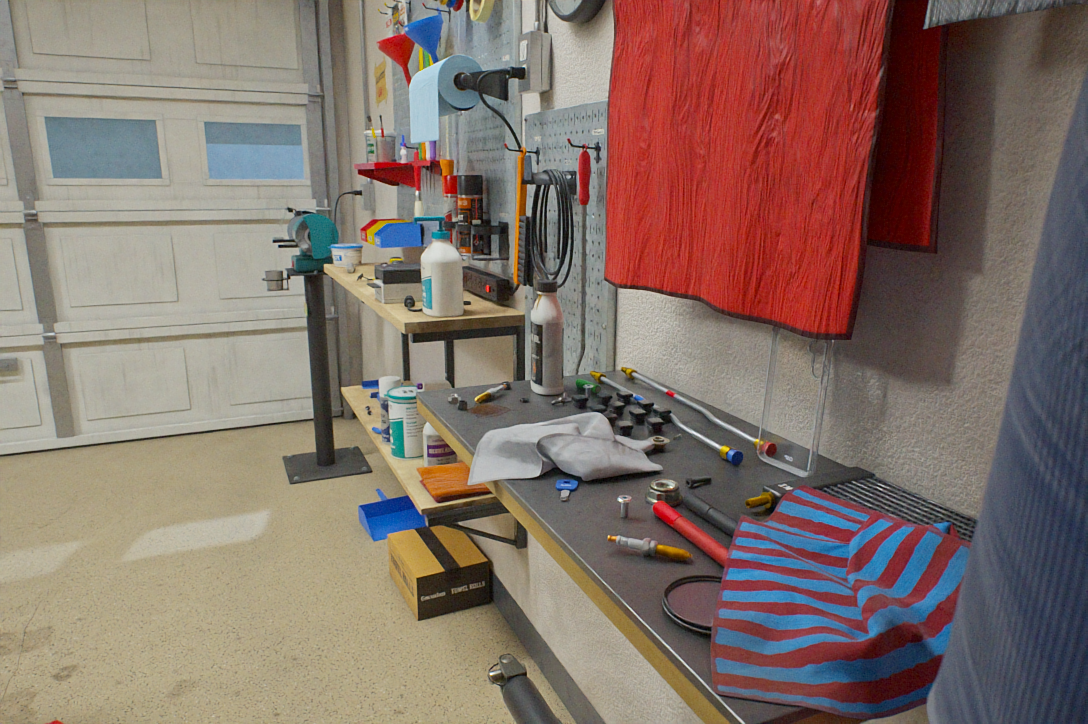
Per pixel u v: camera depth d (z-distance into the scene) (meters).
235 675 1.934
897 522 0.679
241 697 1.853
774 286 0.876
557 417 1.099
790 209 0.839
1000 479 0.255
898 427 0.847
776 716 0.490
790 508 0.767
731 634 0.564
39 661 1.985
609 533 0.741
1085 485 0.223
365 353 3.901
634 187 1.123
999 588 0.249
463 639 2.091
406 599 2.264
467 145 2.056
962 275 0.757
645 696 1.453
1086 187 0.229
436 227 2.408
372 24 3.056
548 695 1.867
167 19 3.335
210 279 3.636
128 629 2.128
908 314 0.820
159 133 3.405
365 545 2.621
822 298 0.790
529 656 2.019
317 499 2.992
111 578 2.396
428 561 2.230
